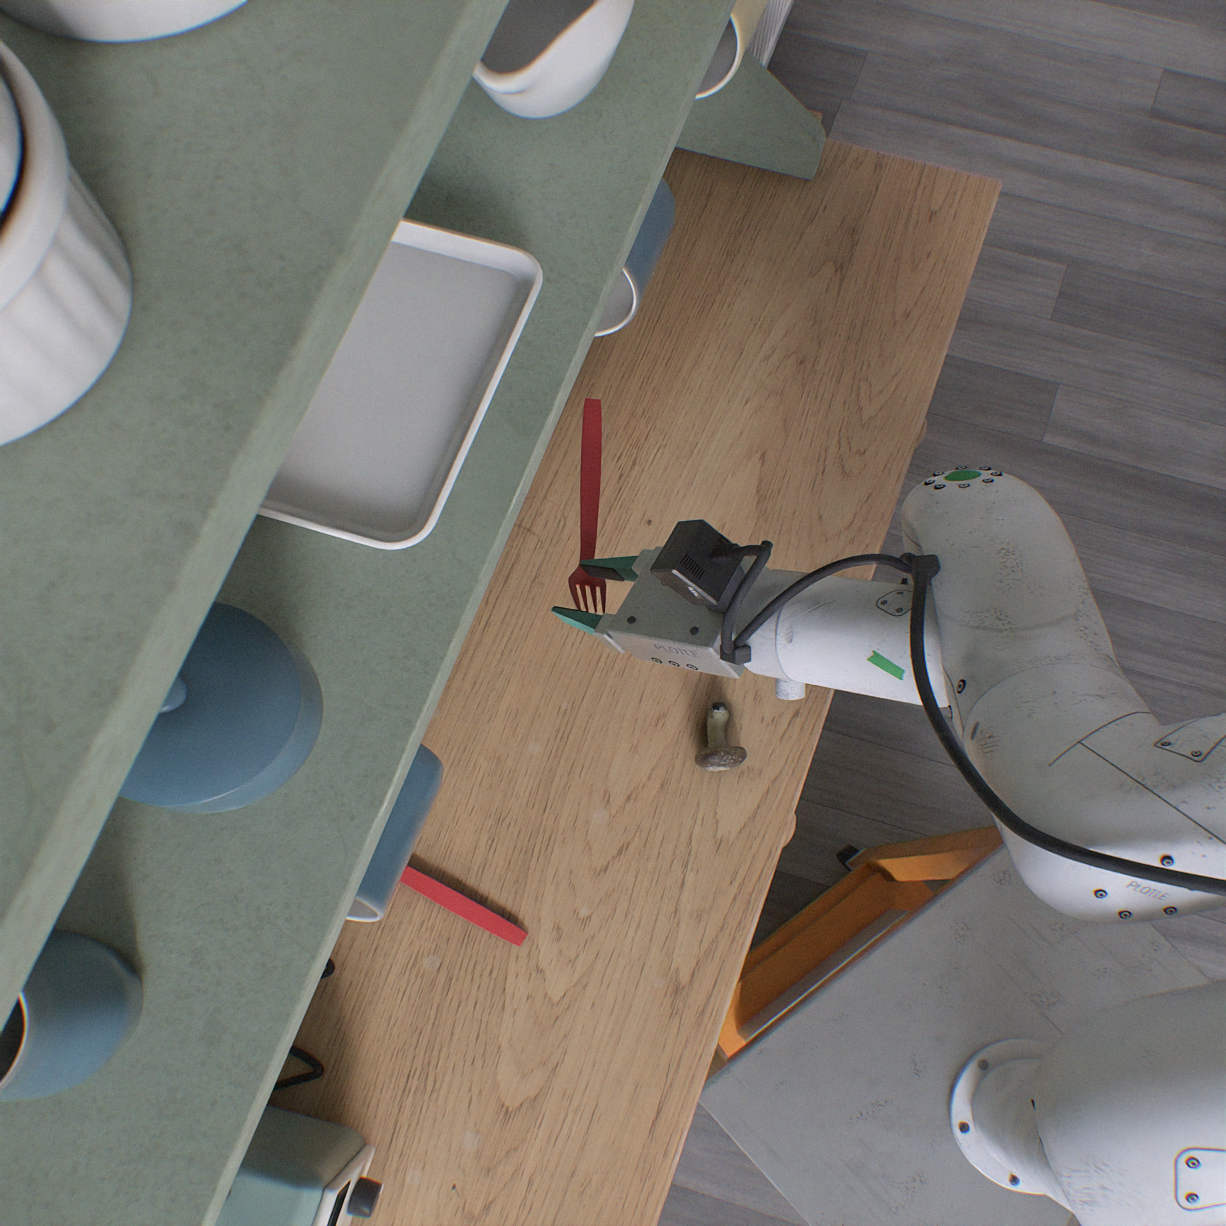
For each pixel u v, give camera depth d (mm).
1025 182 2066
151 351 250
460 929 869
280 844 495
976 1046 946
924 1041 947
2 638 233
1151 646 1827
